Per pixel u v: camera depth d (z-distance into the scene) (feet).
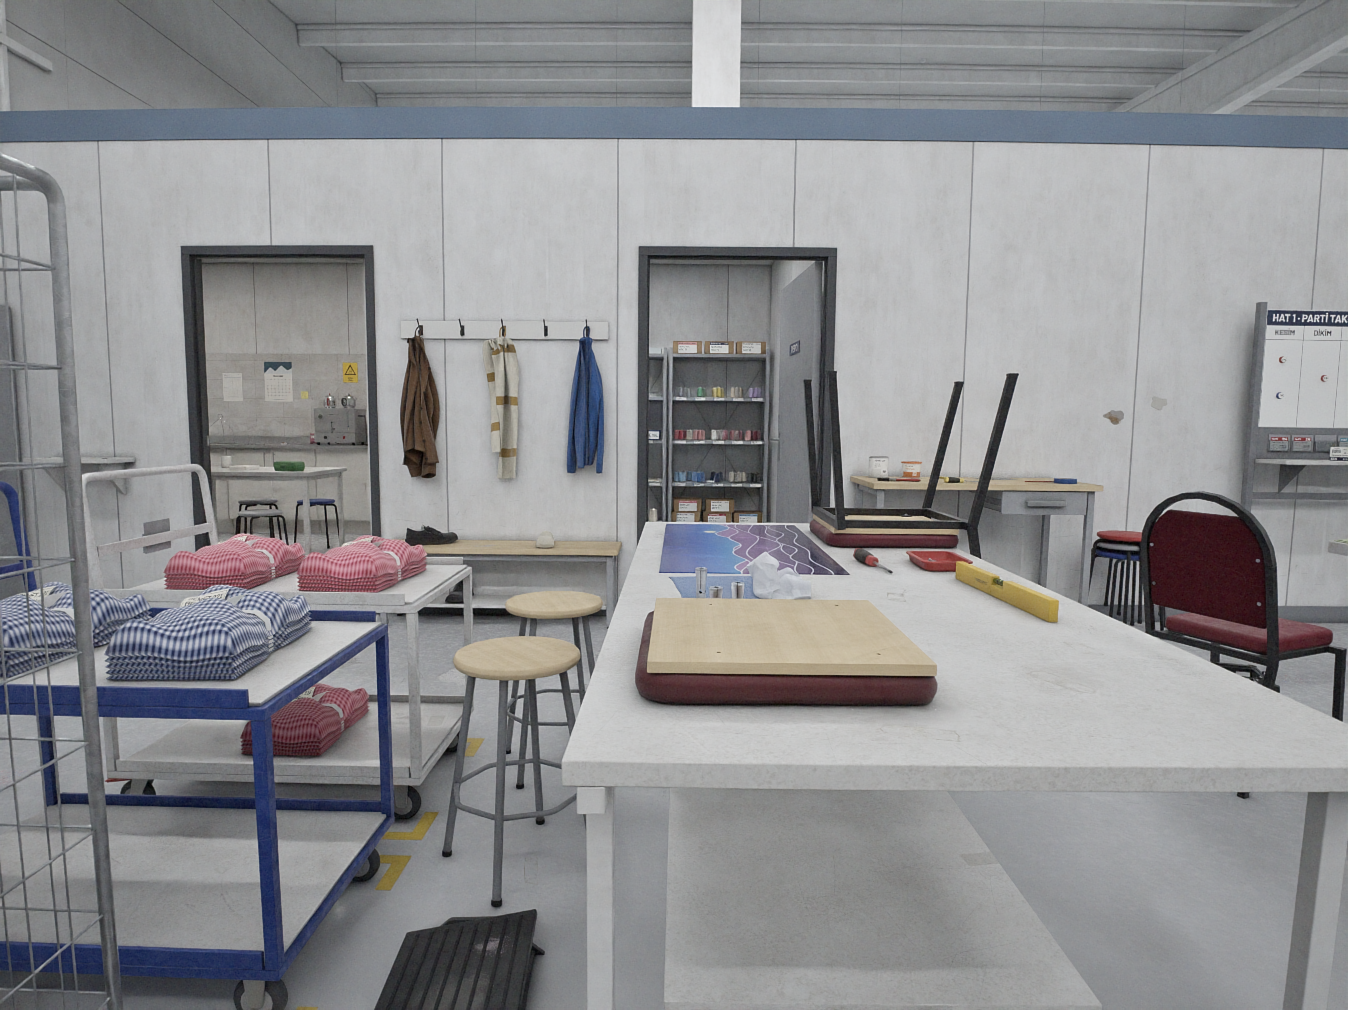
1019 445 15.205
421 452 15.087
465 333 15.063
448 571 8.641
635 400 15.211
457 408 15.270
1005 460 15.238
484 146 14.758
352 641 5.857
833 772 2.638
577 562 15.552
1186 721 3.028
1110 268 14.839
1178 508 15.290
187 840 6.088
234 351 27.742
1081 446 15.191
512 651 6.663
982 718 3.055
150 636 4.885
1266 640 8.185
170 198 14.926
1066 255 14.826
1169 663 3.783
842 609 4.071
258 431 27.997
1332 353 14.560
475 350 15.152
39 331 15.218
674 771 2.645
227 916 5.154
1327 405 14.660
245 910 5.223
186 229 14.983
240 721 8.544
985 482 7.110
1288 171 14.609
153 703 4.522
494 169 14.799
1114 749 2.762
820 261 15.241
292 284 27.476
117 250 15.039
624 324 15.065
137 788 7.479
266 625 5.472
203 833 6.197
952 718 3.054
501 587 15.623
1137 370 15.028
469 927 5.454
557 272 14.981
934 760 2.667
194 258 15.118
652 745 2.776
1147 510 15.302
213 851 5.939
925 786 2.640
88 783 3.650
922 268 14.886
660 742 2.803
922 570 6.210
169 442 15.410
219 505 26.384
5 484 6.258
